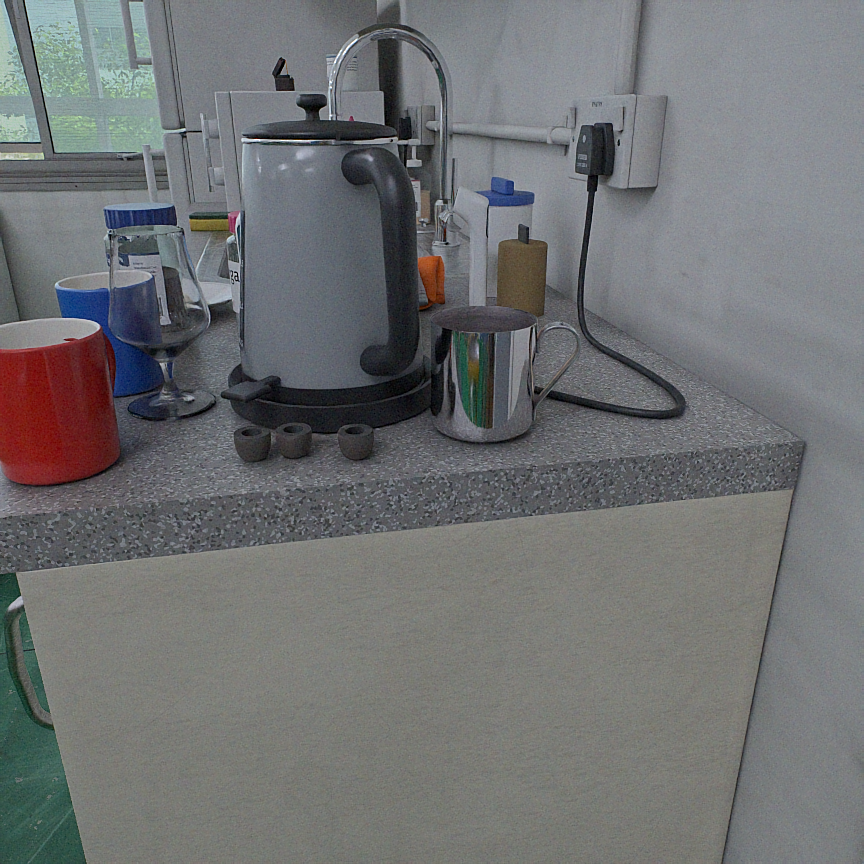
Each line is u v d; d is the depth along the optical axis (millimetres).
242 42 2013
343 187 544
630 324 843
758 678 659
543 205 1084
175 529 494
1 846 1274
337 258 556
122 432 590
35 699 596
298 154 535
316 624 544
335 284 560
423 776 620
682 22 694
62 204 3487
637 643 612
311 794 603
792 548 599
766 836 670
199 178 2116
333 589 535
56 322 534
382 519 522
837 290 528
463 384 543
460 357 536
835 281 530
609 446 560
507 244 887
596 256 918
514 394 549
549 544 558
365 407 582
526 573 564
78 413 495
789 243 573
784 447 567
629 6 751
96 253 3593
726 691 653
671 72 719
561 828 677
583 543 564
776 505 586
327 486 504
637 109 727
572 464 536
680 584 598
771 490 580
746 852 704
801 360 570
